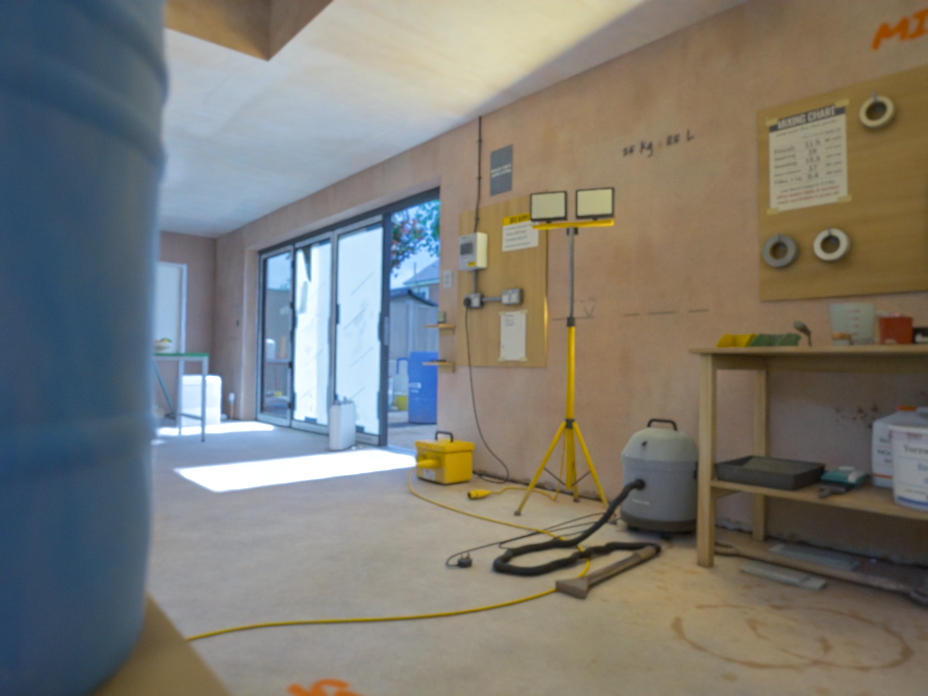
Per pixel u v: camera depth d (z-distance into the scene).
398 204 4.947
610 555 2.264
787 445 2.458
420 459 3.650
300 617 1.663
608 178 3.177
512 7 2.723
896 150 2.159
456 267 4.124
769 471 1.983
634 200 3.052
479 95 3.650
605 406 3.162
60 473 0.461
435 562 2.161
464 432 4.021
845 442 2.291
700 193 2.778
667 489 2.444
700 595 1.861
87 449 0.480
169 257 7.575
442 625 1.632
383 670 1.380
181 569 2.021
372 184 4.982
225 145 4.531
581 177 3.316
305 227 5.994
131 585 0.556
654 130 2.969
